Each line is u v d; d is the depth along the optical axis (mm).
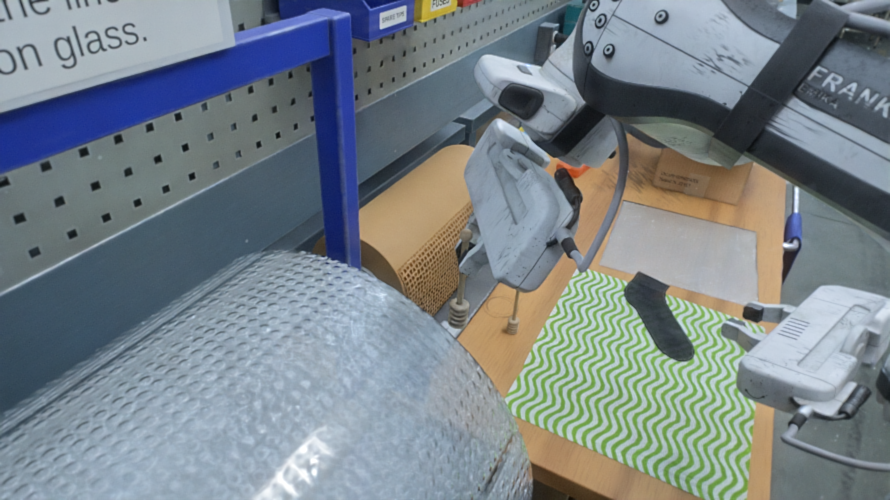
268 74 405
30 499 294
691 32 276
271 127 782
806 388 475
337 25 448
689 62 278
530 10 1534
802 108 250
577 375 903
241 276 476
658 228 1285
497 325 991
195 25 333
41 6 259
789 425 459
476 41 1289
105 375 378
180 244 702
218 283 484
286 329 409
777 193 1471
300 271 467
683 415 848
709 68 273
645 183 1476
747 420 847
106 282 625
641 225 1291
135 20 300
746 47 264
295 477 335
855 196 239
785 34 256
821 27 243
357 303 442
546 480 773
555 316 1018
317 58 446
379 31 682
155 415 341
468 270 521
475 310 997
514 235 432
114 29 292
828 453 429
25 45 258
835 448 1866
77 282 594
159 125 624
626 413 845
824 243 2929
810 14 244
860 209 239
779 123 256
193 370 372
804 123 249
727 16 270
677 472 766
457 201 966
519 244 420
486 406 449
